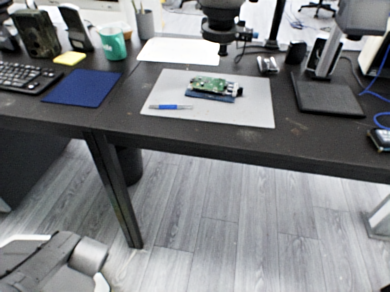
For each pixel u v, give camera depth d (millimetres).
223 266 1099
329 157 574
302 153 581
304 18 3586
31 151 1297
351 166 566
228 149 599
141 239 1112
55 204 1304
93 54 931
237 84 757
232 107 704
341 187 1427
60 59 878
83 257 577
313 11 3837
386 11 557
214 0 550
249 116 676
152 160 1544
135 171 1343
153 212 1284
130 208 917
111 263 1097
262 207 1320
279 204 1336
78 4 943
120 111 682
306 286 1048
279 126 651
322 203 1346
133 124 643
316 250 1160
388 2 556
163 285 1038
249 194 1378
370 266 1113
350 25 566
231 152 608
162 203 1324
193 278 1060
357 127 655
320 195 1384
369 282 1064
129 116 667
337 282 1062
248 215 1284
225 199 1351
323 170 594
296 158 579
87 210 1283
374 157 577
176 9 3756
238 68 878
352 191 1408
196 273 1075
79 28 894
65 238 588
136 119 659
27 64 862
